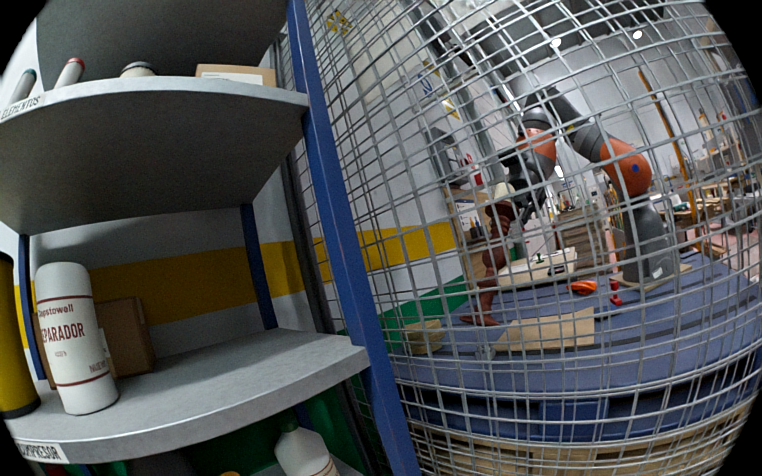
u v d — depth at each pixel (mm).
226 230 575
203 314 490
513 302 944
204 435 137
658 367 196
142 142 216
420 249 1102
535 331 589
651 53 3575
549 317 637
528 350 510
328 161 297
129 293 373
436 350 720
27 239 146
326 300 638
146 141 219
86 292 149
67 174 155
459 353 644
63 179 155
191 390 197
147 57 300
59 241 244
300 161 777
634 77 4852
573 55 6674
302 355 289
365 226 909
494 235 432
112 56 222
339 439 627
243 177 435
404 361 703
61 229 251
